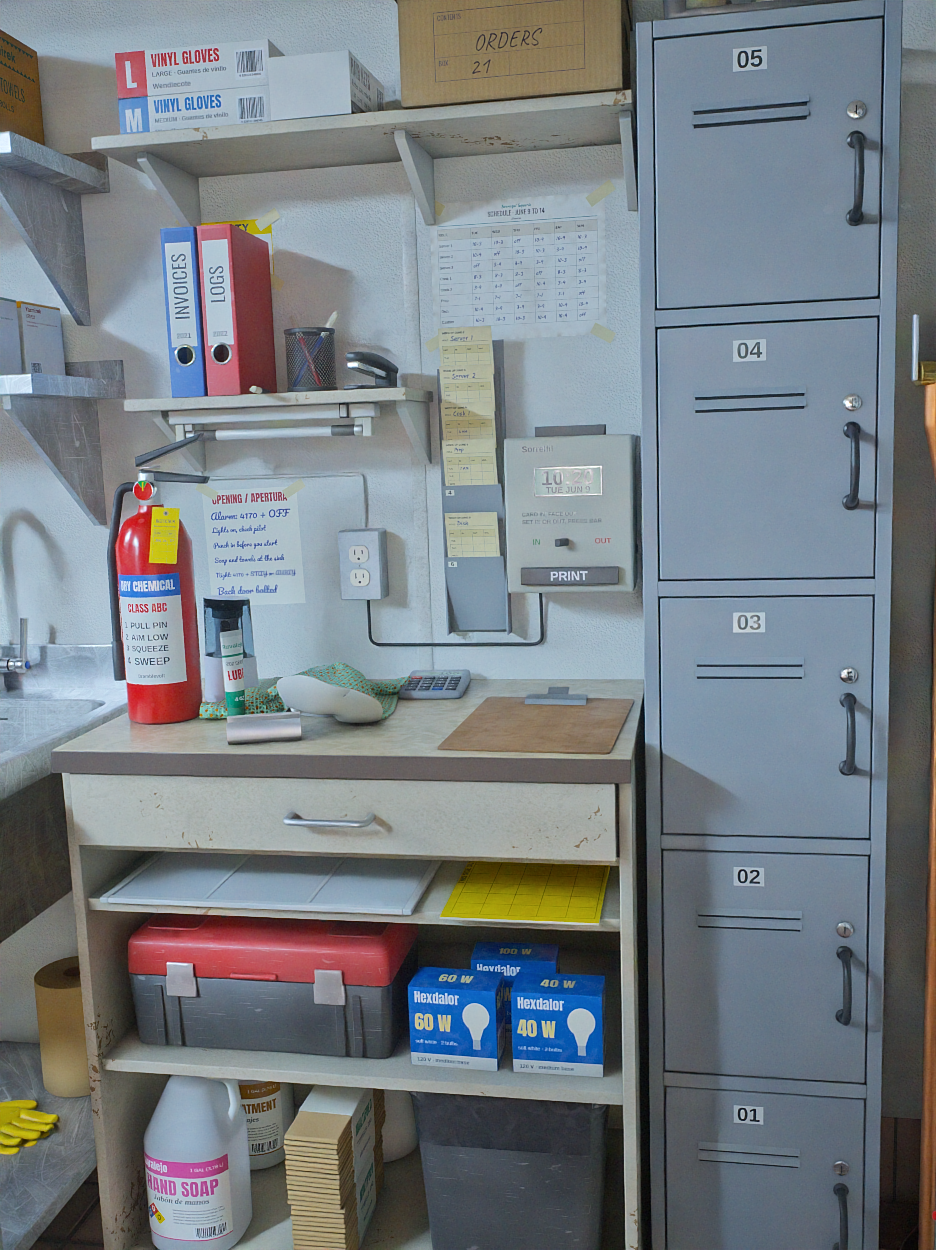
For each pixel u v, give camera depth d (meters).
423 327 1.986
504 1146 1.714
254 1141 2.037
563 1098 1.650
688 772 1.635
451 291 1.967
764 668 1.595
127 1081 1.857
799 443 1.542
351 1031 1.743
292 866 1.823
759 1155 1.702
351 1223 1.806
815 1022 1.657
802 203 1.497
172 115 1.827
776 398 1.538
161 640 1.783
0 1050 2.287
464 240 1.950
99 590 2.167
